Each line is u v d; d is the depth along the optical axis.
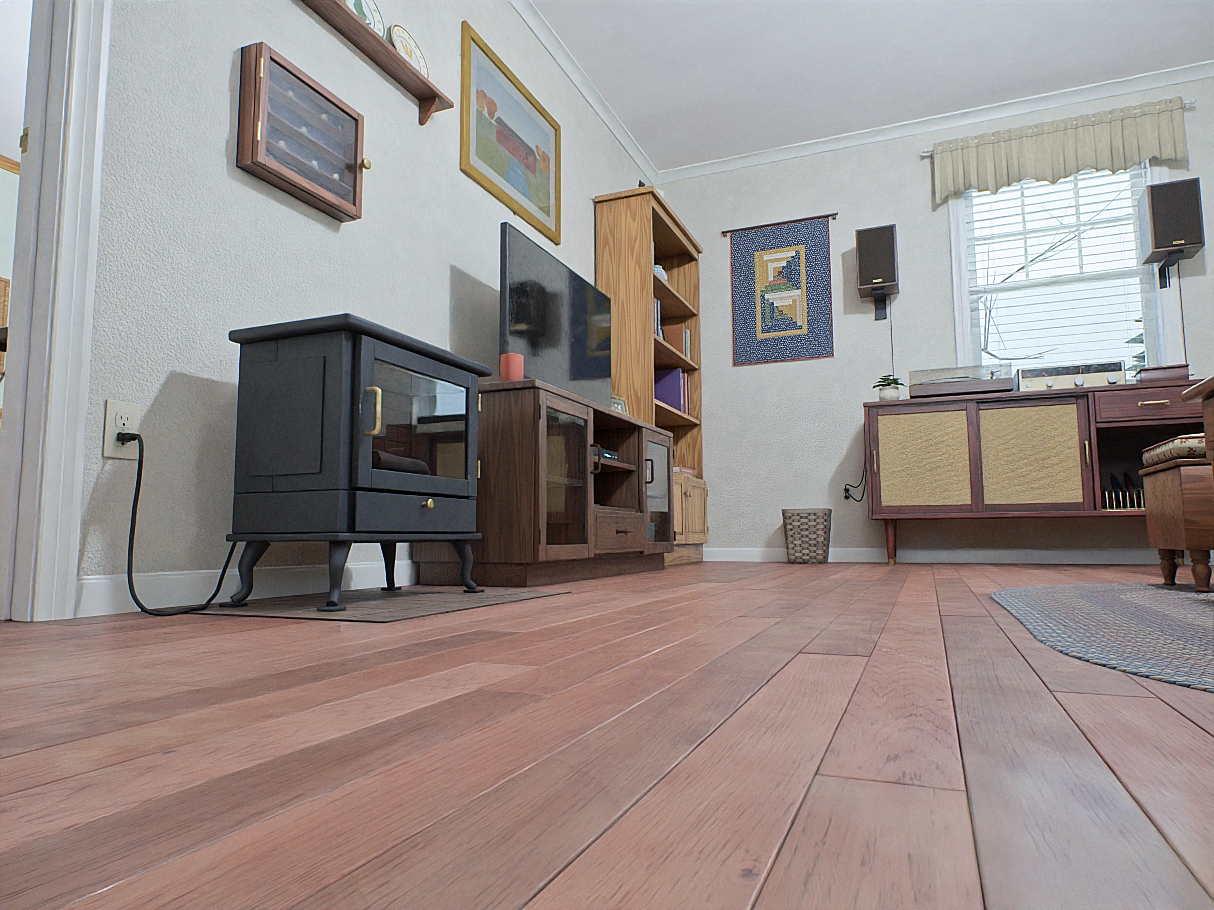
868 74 3.689
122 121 1.549
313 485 1.532
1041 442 3.398
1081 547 3.666
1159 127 3.636
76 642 1.072
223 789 0.441
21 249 1.433
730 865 0.336
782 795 0.426
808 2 3.188
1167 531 1.932
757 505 4.290
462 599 1.729
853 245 4.212
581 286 3.060
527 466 2.205
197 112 1.714
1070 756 0.496
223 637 1.119
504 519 2.219
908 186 4.127
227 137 1.786
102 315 1.493
